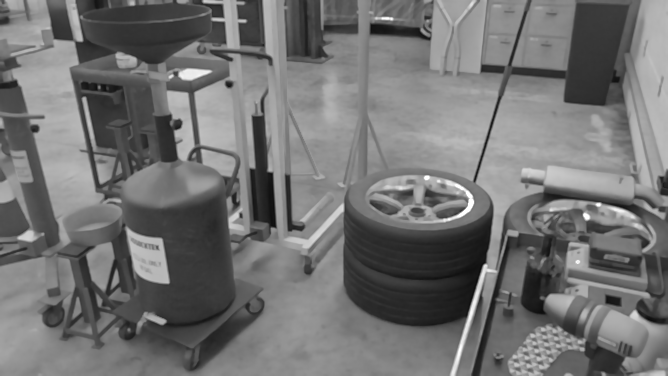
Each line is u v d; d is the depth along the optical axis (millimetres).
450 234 2296
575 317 884
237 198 3567
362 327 2503
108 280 2601
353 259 2567
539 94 5718
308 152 3811
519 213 2407
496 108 2988
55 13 3831
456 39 6244
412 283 2402
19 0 10624
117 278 2864
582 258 1373
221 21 7194
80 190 3799
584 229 2431
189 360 2229
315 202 3604
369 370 2265
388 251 2355
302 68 6802
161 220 2078
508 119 5029
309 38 7332
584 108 5291
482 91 5836
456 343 2403
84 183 3899
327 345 2400
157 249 2133
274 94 2559
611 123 4905
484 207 2459
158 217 2072
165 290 2215
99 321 2559
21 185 2619
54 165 4190
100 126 4379
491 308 1293
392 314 2491
